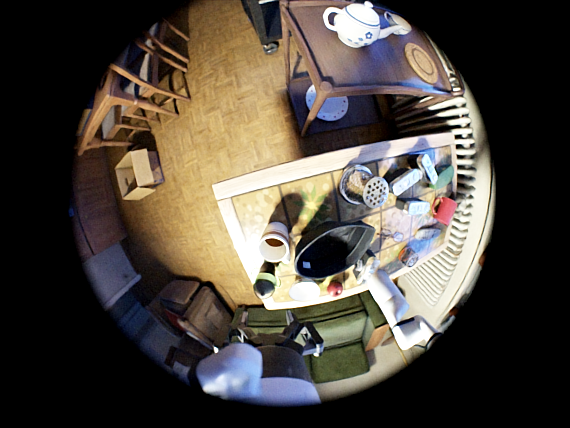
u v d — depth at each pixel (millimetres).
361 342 920
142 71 487
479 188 279
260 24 503
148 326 1351
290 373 55
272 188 408
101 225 923
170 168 1099
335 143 982
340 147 985
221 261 1272
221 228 1186
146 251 1390
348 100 792
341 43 253
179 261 1341
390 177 354
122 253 1383
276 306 521
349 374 596
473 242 307
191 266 1336
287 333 129
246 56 854
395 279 1212
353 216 412
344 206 407
